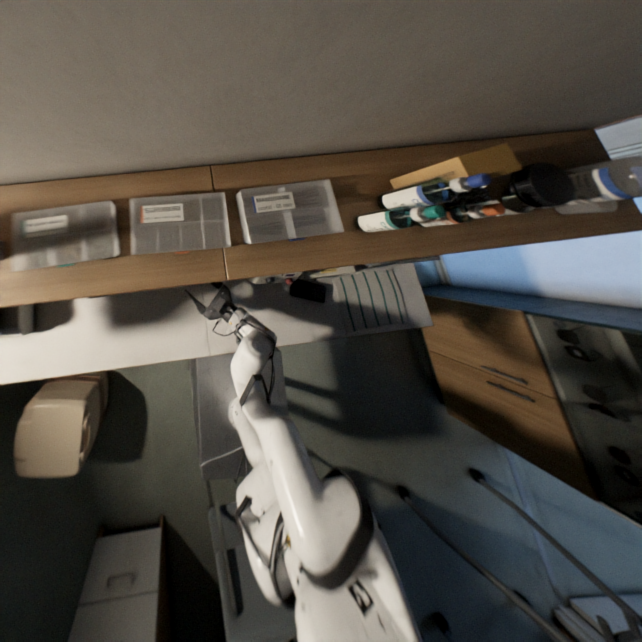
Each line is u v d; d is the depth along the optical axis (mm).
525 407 1113
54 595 1290
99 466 1425
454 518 1410
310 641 304
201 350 775
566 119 401
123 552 1212
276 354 898
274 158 430
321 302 801
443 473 1460
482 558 1371
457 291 1510
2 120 236
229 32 167
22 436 1121
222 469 812
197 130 298
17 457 1107
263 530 482
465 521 1408
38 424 1129
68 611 1276
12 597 1284
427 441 1496
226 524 1010
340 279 837
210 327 792
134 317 793
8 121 238
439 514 1413
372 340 1623
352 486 364
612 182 318
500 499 1437
